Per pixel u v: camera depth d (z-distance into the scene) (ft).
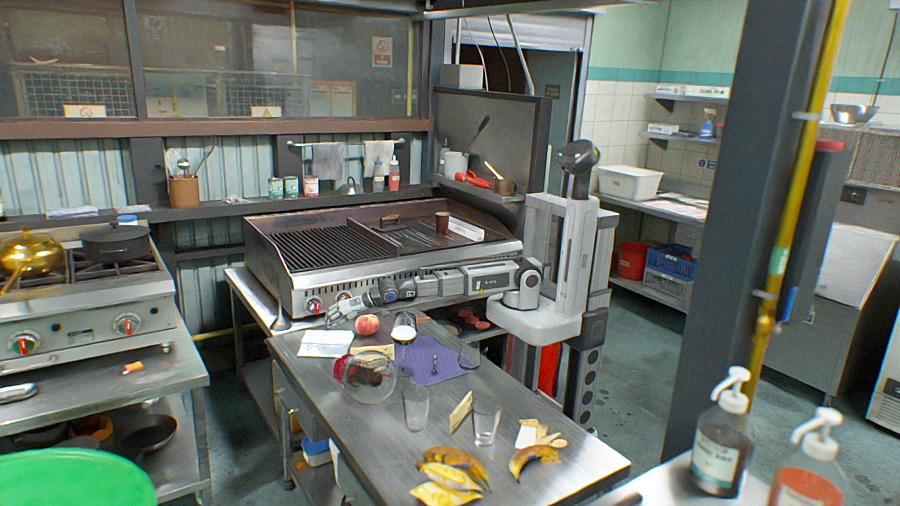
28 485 3.880
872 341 10.568
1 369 6.138
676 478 4.142
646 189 14.012
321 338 7.270
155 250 7.877
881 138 9.857
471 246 9.170
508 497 4.787
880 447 9.536
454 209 11.141
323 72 18.329
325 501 7.041
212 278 10.536
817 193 4.483
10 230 7.879
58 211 8.357
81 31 14.623
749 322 4.811
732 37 13.539
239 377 10.077
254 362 10.224
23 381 6.471
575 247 6.876
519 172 9.745
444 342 7.414
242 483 8.007
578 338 7.363
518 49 9.153
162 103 15.531
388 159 11.249
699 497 3.968
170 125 9.118
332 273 7.766
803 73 4.175
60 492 3.831
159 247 9.571
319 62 18.169
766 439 9.580
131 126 8.827
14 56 14.044
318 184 11.169
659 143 15.191
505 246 9.390
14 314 6.018
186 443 7.922
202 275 10.383
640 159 15.865
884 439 9.758
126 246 7.262
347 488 5.345
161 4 15.406
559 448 5.441
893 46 10.998
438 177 10.901
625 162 15.550
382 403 6.018
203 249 10.111
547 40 13.010
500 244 9.357
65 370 6.727
